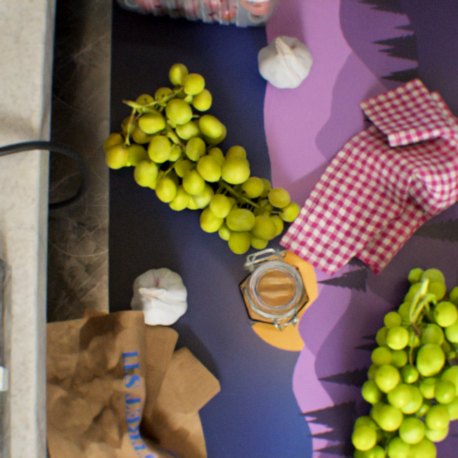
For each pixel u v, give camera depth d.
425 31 0.836
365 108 0.815
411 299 0.712
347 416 0.761
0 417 0.534
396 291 0.784
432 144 0.794
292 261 0.790
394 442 0.708
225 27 0.837
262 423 0.760
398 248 0.791
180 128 0.758
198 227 0.797
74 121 0.819
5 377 0.530
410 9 0.841
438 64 0.829
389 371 0.676
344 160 0.806
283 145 0.812
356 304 0.782
